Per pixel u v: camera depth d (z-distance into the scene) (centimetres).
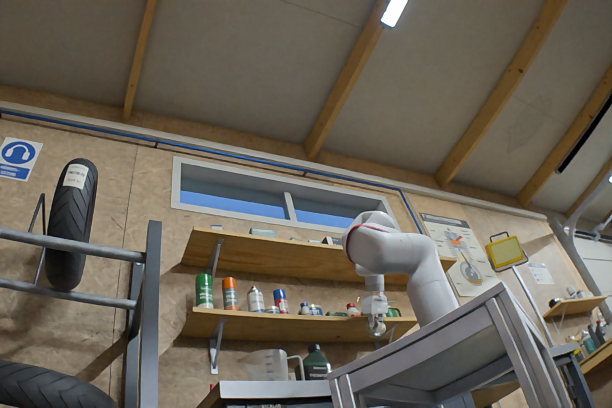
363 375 60.0
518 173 324.3
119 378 123.4
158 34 215.1
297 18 217.1
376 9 211.8
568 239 310.7
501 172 320.3
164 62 226.9
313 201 251.9
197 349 142.3
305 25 220.3
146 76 231.5
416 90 256.1
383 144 284.8
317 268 182.0
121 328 138.3
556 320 221.9
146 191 196.0
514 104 270.7
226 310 137.1
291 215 229.1
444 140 288.1
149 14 192.8
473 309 52.7
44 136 199.7
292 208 234.0
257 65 234.7
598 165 335.1
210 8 208.5
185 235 183.4
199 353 141.3
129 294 150.5
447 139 287.8
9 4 188.8
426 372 70.5
